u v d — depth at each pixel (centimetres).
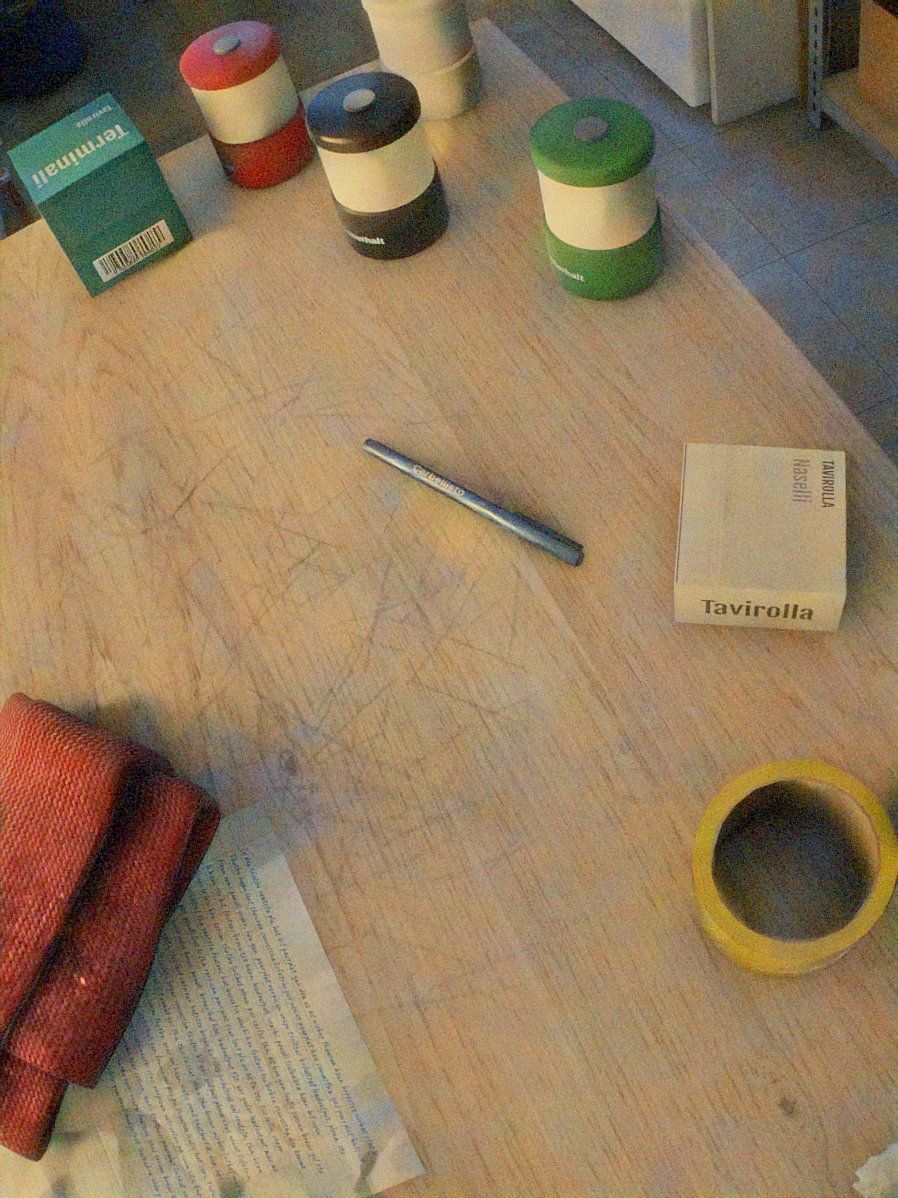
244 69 72.1
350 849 58.3
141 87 240.8
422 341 72.3
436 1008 53.9
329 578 65.6
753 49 189.5
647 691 59.4
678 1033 51.4
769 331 68.3
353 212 72.4
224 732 62.4
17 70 242.0
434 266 75.1
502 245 75.0
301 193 80.9
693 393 67.1
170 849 56.9
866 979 50.8
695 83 194.8
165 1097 53.7
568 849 56.4
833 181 192.1
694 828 55.7
